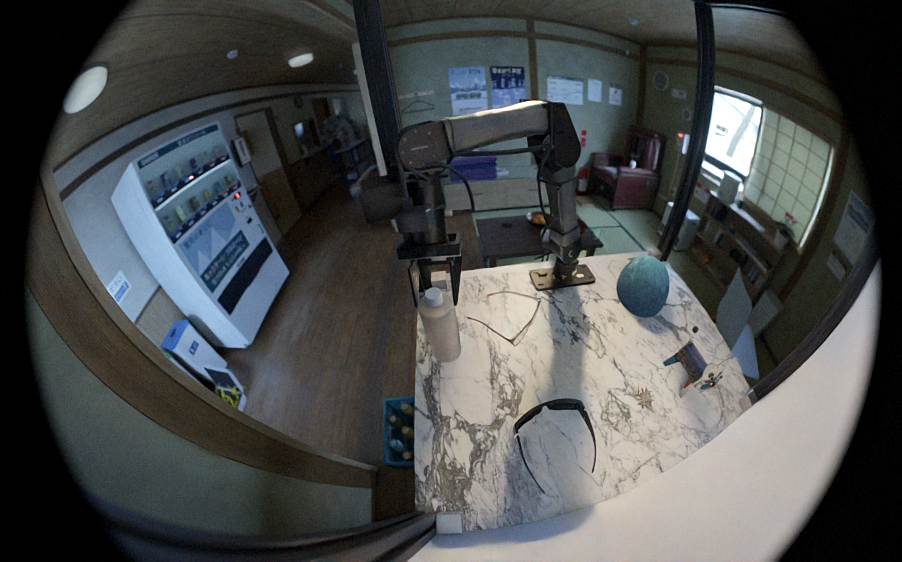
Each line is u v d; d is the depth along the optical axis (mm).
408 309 1853
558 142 334
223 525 173
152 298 969
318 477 579
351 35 1118
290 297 2122
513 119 307
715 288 1517
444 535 233
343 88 4878
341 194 4107
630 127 2311
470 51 1932
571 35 1672
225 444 302
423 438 388
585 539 119
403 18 1506
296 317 1910
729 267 1298
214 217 1255
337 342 1679
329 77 3548
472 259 2211
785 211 619
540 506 270
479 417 409
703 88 253
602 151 2736
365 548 84
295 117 3100
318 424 1211
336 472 689
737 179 1037
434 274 662
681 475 167
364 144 6389
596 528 138
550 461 327
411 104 2332
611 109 2296
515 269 698
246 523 234
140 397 139
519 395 430
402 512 841
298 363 1555
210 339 1572
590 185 3014
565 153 351
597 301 569
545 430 371
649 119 2129
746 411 222
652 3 527
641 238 2202
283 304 2057
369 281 2151
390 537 118
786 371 143
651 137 2005
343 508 635
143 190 566
